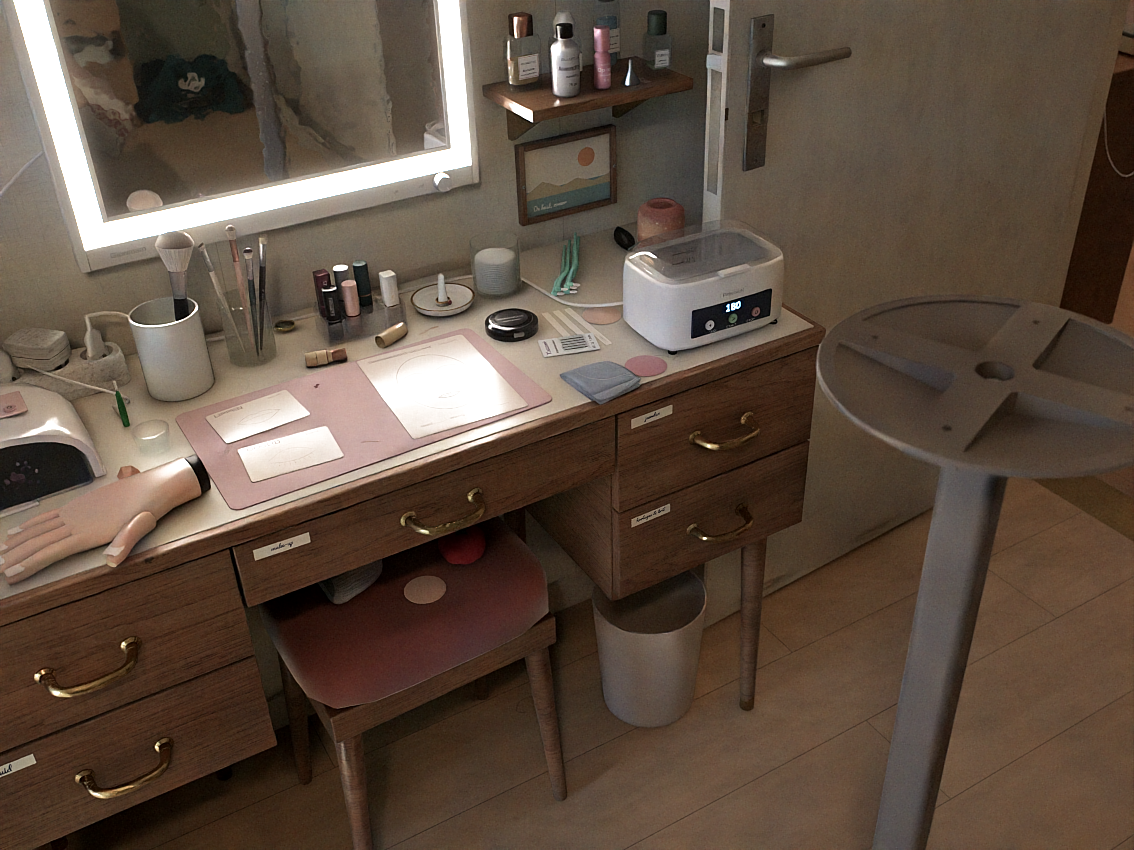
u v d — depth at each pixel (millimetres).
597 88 1550
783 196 1709
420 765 1860
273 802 1805
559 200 1732
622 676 1854
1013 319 890
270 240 1533
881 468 2205
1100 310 2698
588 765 1850
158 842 1748
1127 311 3128
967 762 1833
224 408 1366
